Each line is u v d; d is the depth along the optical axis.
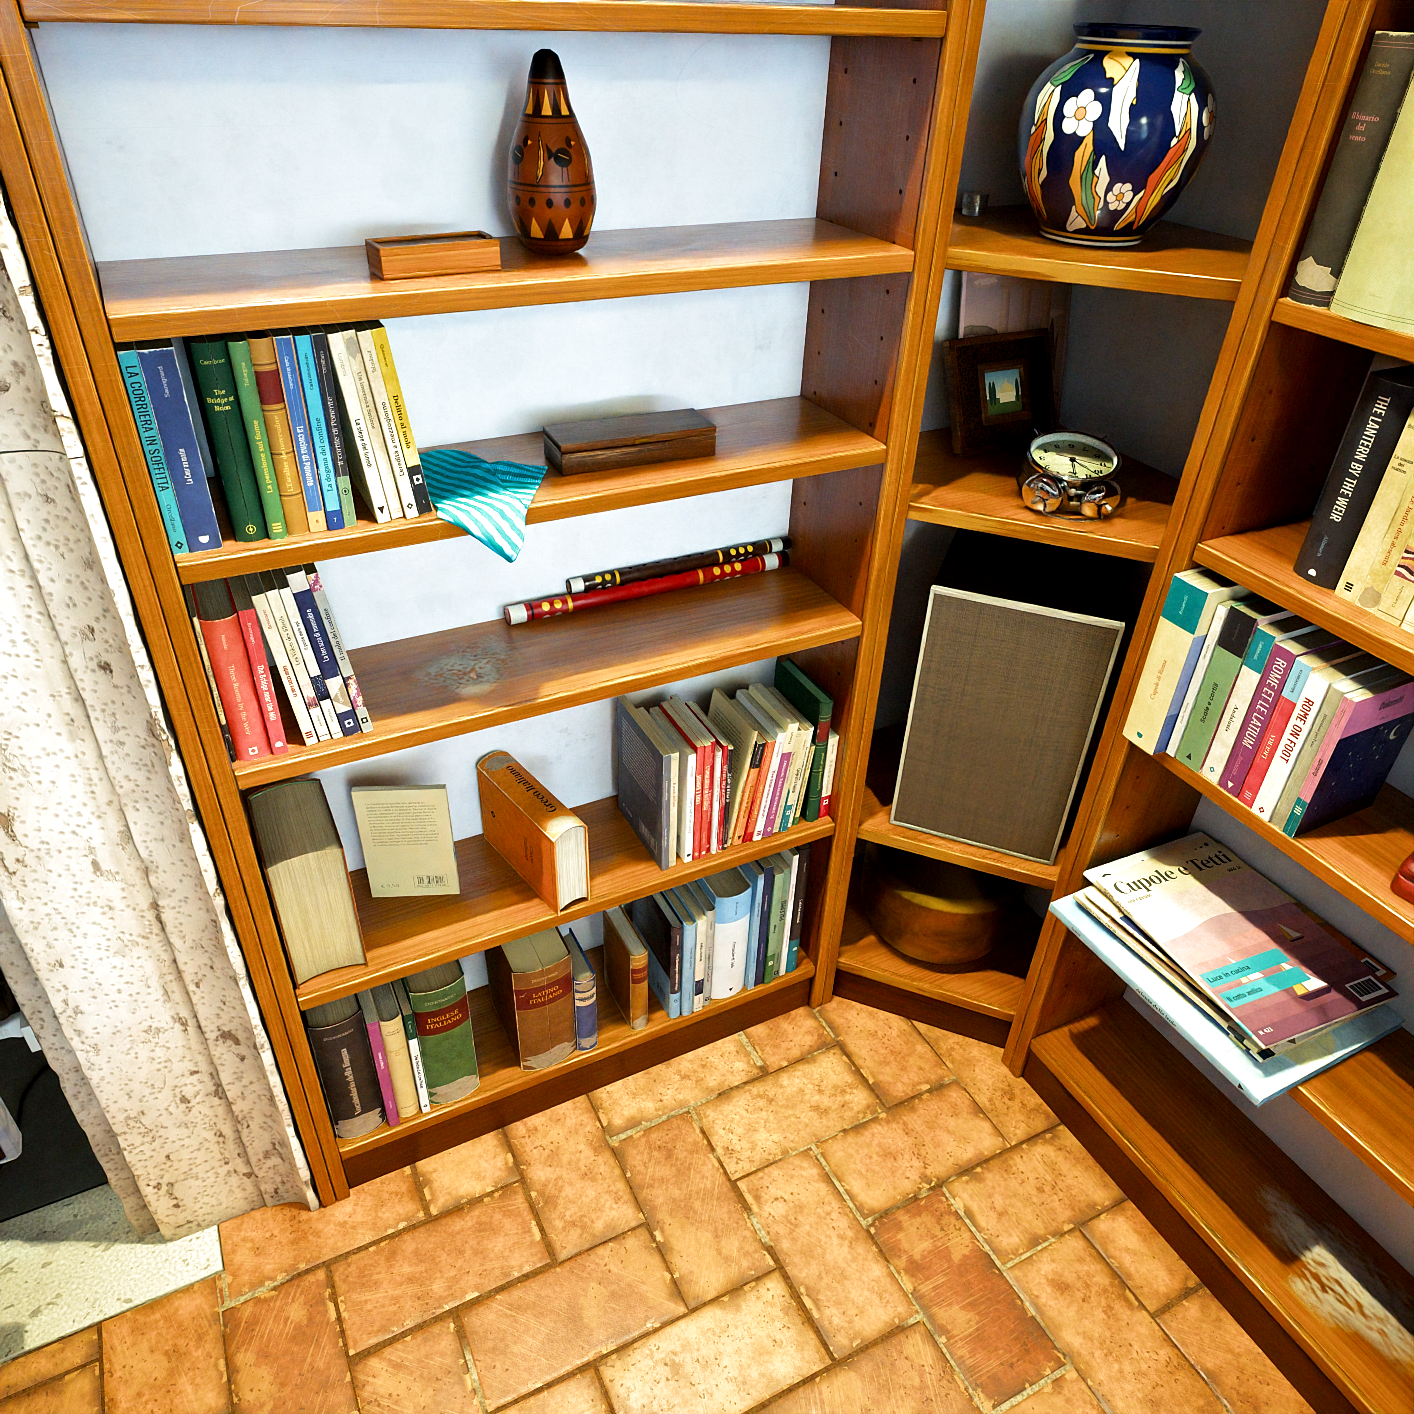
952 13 0.982
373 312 0.890
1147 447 1.406
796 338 1.319
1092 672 1.341
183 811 1.066
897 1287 1.407
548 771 1.506
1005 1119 1.622
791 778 1.483
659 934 1.580
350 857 1.425
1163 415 1.372
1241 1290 1.362
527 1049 1.521
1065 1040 1.626
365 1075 1.399
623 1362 1.320
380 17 0.785
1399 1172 1.113
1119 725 1.304
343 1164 1.460
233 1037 1.273
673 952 1.551
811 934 1.716
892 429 1.210
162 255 0.968
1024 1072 1.677
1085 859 1.416
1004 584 1.376
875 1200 1.507
